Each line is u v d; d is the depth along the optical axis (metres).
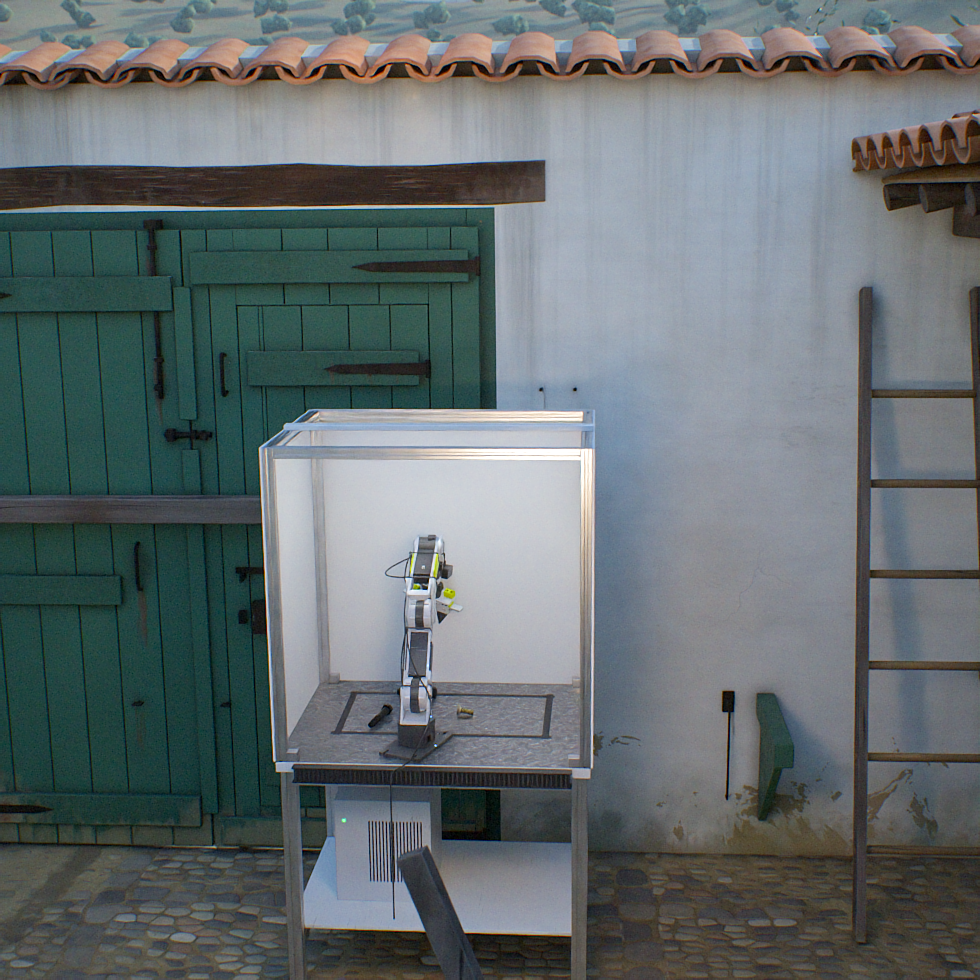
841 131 4.246
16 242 4.431
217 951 4.189
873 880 4.569
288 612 3.888
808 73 4.216
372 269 4.347
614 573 4.587
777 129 4.256
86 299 4.431
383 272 4.350
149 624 4.673
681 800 4.738
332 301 4.404
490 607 4.269
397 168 4.351
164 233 4.394
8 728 4.787
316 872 4.187
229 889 4.562
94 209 4.445
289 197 4.393
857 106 4.227
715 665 4.630
